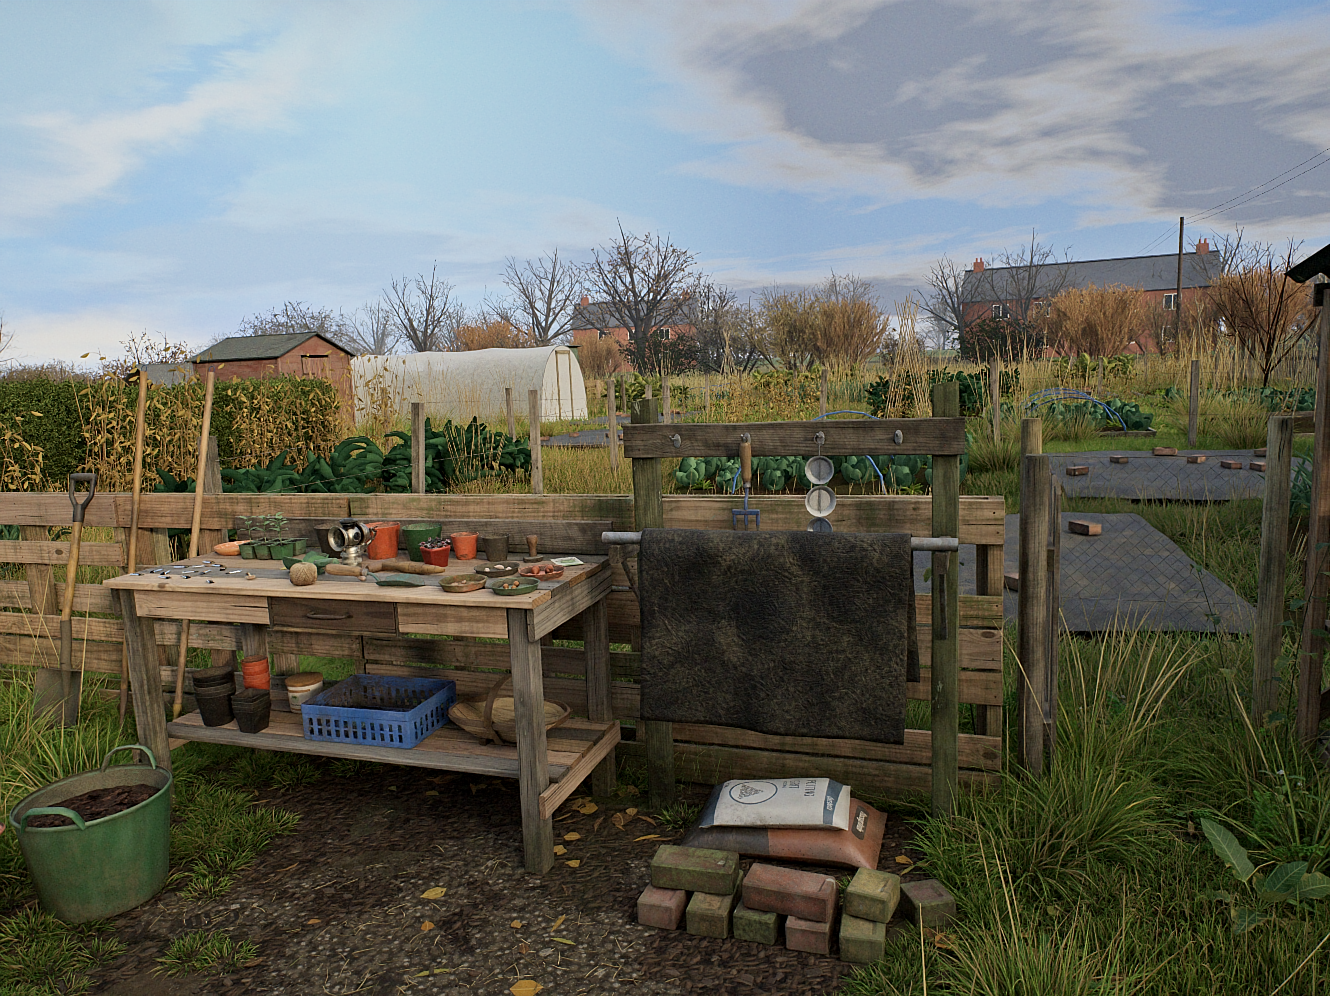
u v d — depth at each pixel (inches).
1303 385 792.39
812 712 96.52
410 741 112.91
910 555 91.09
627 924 92.71
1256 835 94.35
